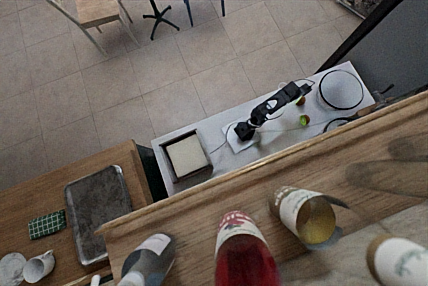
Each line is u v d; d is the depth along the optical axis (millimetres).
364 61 928
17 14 2271
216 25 2099
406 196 349
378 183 356
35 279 693
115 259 352
